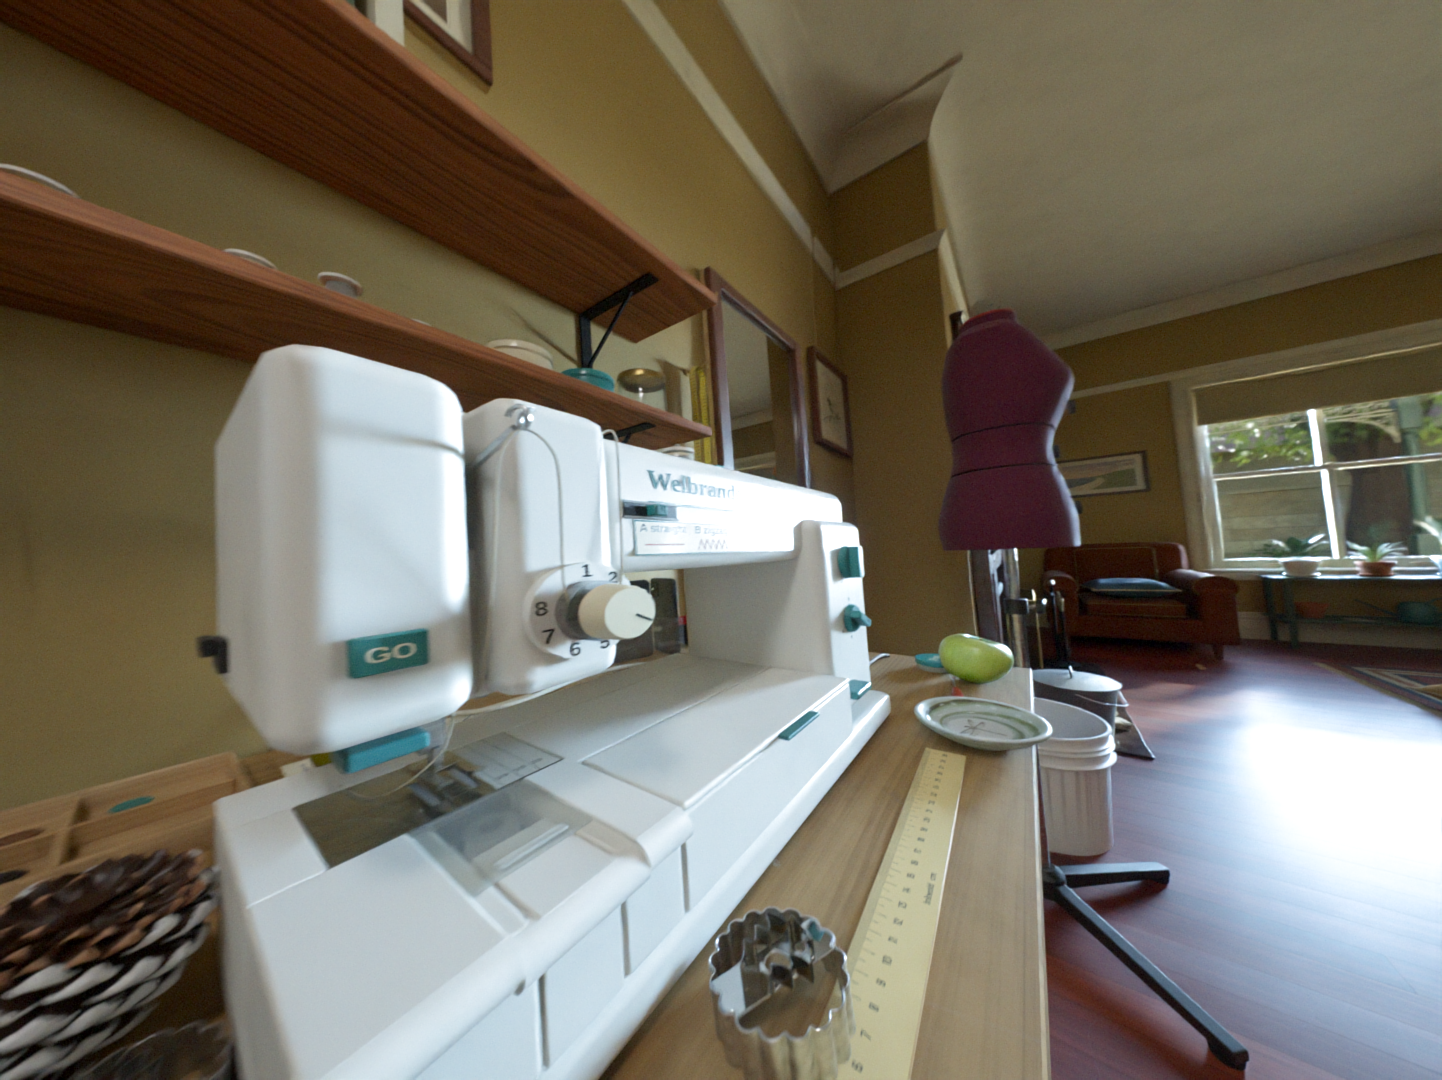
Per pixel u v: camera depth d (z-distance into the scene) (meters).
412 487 0.119
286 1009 0.091
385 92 0.368
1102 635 2.657
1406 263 2.501
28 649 0.300
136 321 0.326
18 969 0.120
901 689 0.474
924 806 0.257
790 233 1.485
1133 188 2.019
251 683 0.110
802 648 0.332
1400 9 1.362
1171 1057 0.576
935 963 0.162
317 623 0.102
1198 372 2.992
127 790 0.296
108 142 0.345
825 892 0.197
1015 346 0.734
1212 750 1.391
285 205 0.429
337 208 0.463
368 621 0.109
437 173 0.446
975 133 1.719
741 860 0.189
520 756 0.205
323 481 0.104
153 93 0.362
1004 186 1.980
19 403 0.305
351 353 0.388
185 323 0.332
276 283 0.296
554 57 0.718
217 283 0.287
